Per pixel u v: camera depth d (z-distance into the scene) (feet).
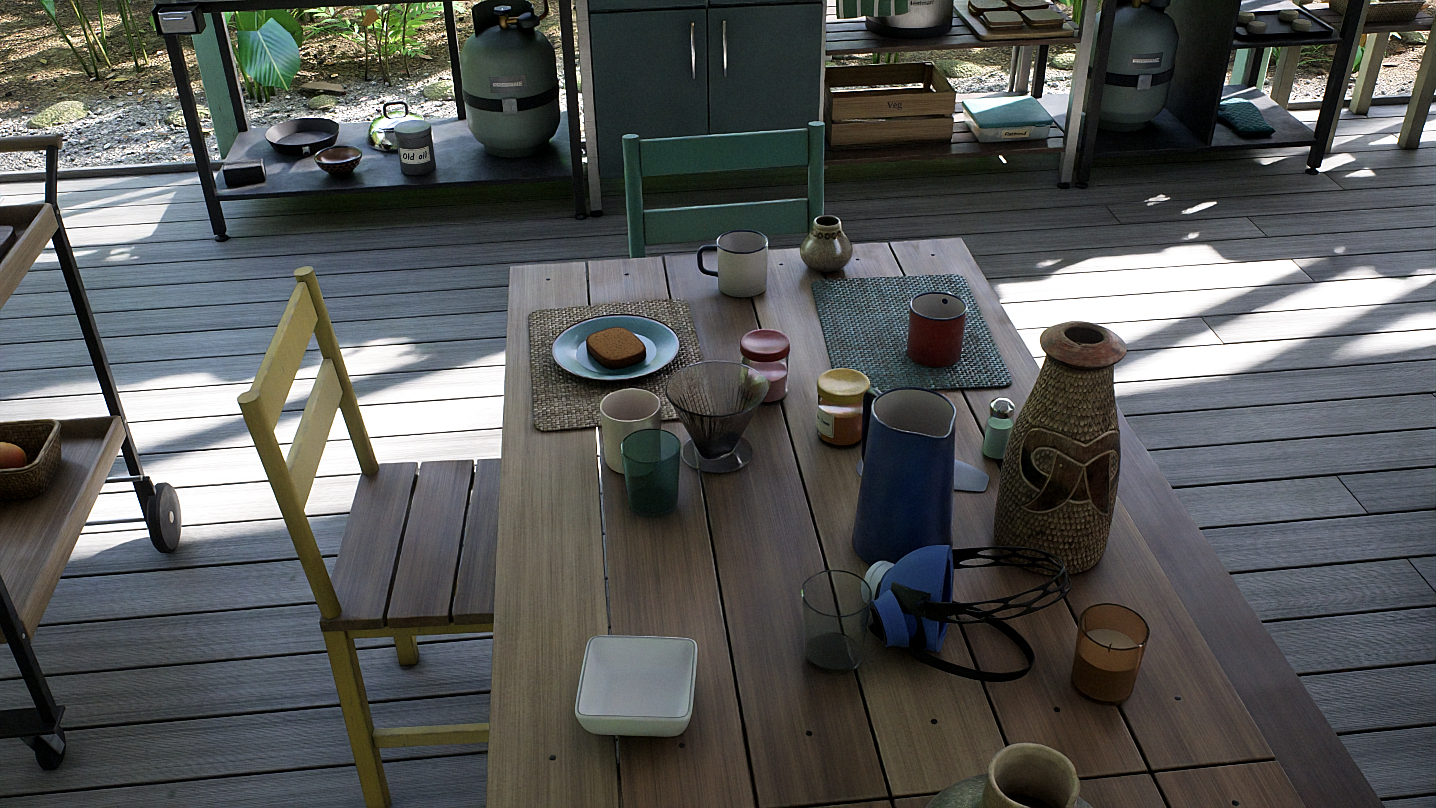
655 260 7.368
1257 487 9.505
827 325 6.703
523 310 6.908
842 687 4.603
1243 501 9.370
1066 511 4.889
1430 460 9.750
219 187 13.059
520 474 5.688
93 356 8.209
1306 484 9.526
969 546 5.237
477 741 6.882
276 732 7.672
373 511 7.017
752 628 4.860
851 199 13.765
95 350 8.187
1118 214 13.367
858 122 13.575
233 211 13.744
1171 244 12.786
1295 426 10.147
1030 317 11.628
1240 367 10.878
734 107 12.934
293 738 7.631
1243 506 9.321
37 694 7.037
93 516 9.421
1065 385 4.706
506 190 14.087
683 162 8.167
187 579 8.828
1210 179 14.062
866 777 4.266
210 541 9.163
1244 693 5.821
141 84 18.798
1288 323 11.472
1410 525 9.115
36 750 7.301
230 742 7.612
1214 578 6.466
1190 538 6.727
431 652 8.210
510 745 4.403
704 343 6.596
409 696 7.899
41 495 7.933
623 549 5.253
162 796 7.288
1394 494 9.411
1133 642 4.529
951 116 13.679
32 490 7.857
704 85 12.774
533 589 5.060
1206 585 6.424
